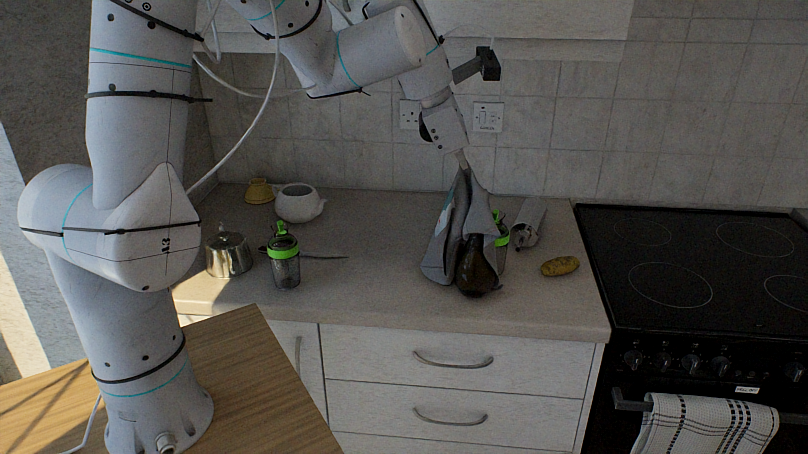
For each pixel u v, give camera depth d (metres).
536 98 1.497
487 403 1.279
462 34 1.138
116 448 0.809
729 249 1.408
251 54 1.523
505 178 1.622
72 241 0.621
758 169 1.527
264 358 0.994
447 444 1.363
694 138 1.504
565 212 1.551
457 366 1.186
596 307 1.177
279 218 1.522
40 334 1.146
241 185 1.707
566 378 1.216
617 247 1.417
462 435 1.341
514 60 1.455
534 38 1.145
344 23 1.152
